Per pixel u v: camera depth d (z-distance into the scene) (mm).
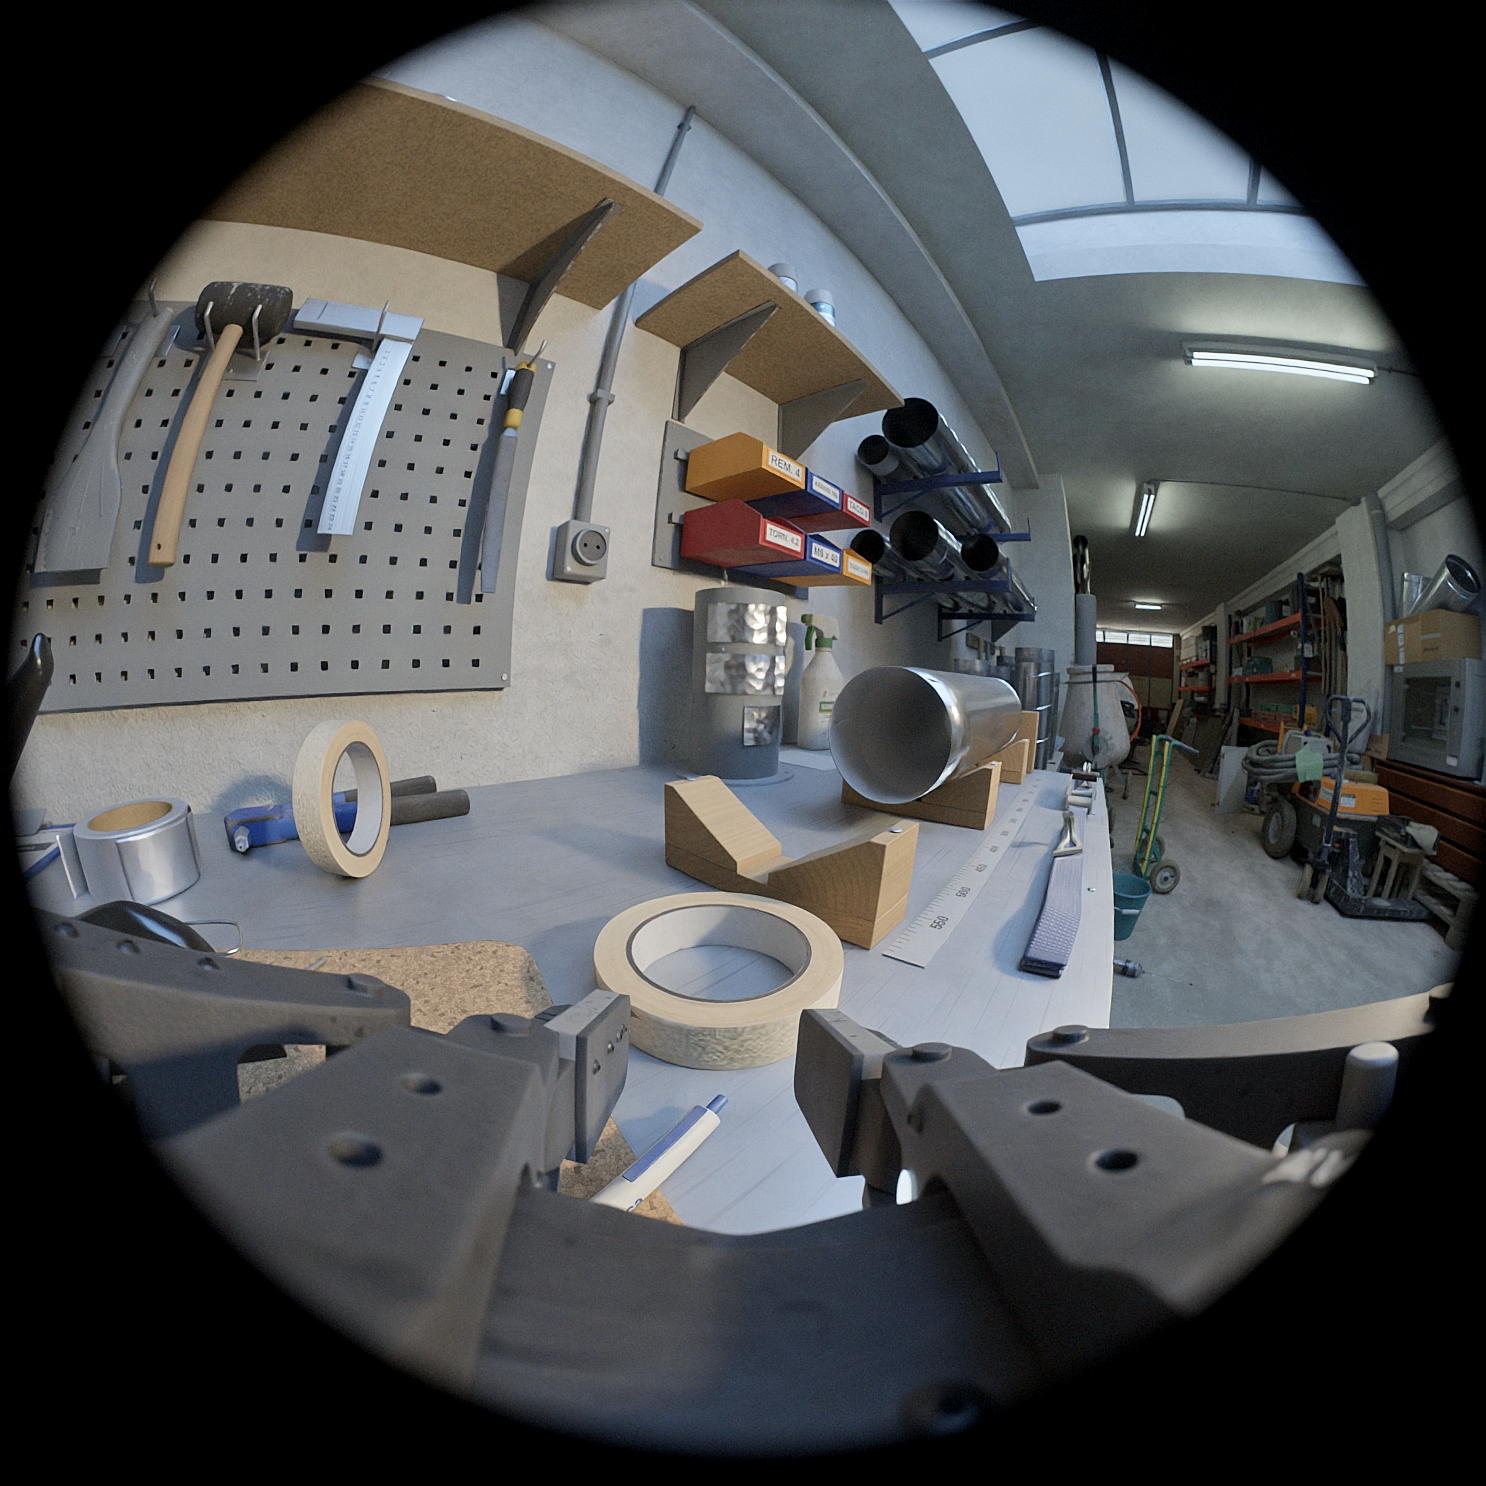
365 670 362
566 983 177
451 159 136
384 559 361
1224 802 2658
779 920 212
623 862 328
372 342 264
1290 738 1686
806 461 935
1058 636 3070
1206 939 1132
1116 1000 1006
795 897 252
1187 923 1302
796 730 983
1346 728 885
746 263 415
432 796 355
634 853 347
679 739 743
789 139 549
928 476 1083
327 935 150
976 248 974
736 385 748
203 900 115
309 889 183
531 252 334
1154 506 2793
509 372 414
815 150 587
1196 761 4856
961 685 441
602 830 393
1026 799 512
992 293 1219
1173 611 6410
